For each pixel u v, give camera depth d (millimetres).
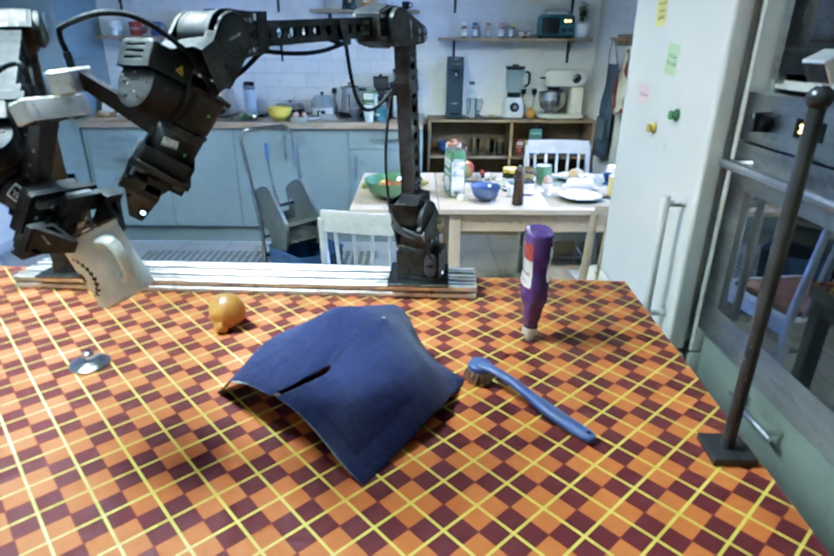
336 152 4055
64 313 1212
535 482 756
